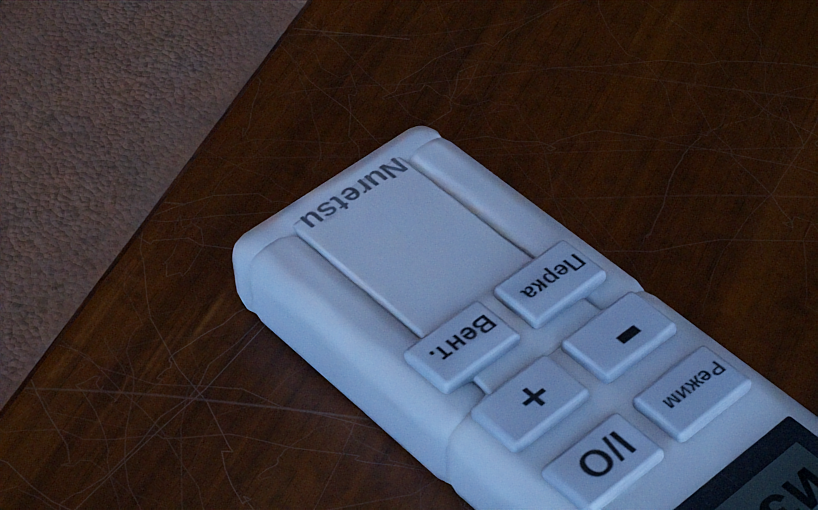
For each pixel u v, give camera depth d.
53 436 0.352
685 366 0.331
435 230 0.358
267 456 0.347
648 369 0.333
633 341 0.335
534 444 0.323
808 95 0.408
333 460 0.346
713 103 0.408
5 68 1.139
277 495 0.341
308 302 0.348
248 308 0.368
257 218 0.389
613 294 0.346
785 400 0.329
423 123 0.406
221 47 1.146
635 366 0.334
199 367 0.362
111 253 1.033
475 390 0.332
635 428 0.322
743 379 0.329
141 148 1.088
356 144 0.403
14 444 0.351
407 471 0.344
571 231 0.383
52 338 0.993
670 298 0.370
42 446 0.351
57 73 1.134
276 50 0.424
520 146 0.401
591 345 0.335
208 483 0.344
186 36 1.154
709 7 0.429
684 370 0.330
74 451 0.350
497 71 0.417
